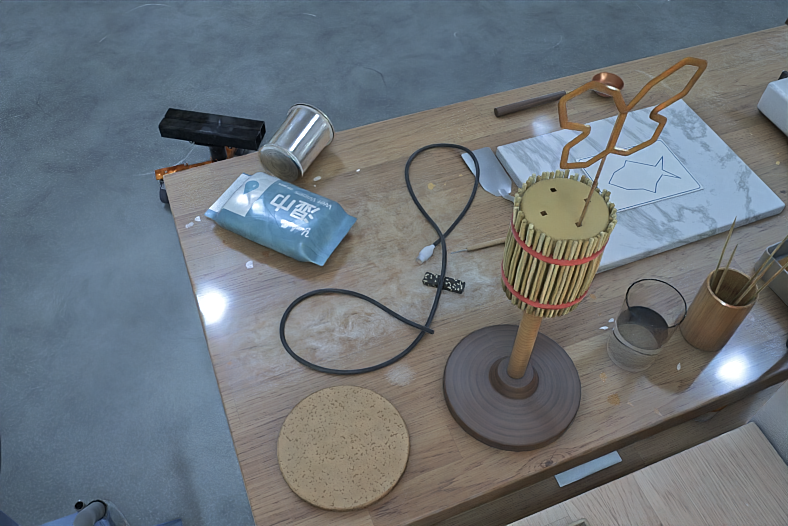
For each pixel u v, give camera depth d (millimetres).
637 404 859
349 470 788
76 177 2170
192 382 1737
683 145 1126
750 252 1015
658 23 2763
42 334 1814
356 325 923
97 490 1563
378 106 2408
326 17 2738
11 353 1776
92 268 1951
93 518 985
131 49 2588
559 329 926
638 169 1086
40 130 2303
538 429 817
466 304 948
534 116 1193
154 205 2103
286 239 956
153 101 2403
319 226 968
